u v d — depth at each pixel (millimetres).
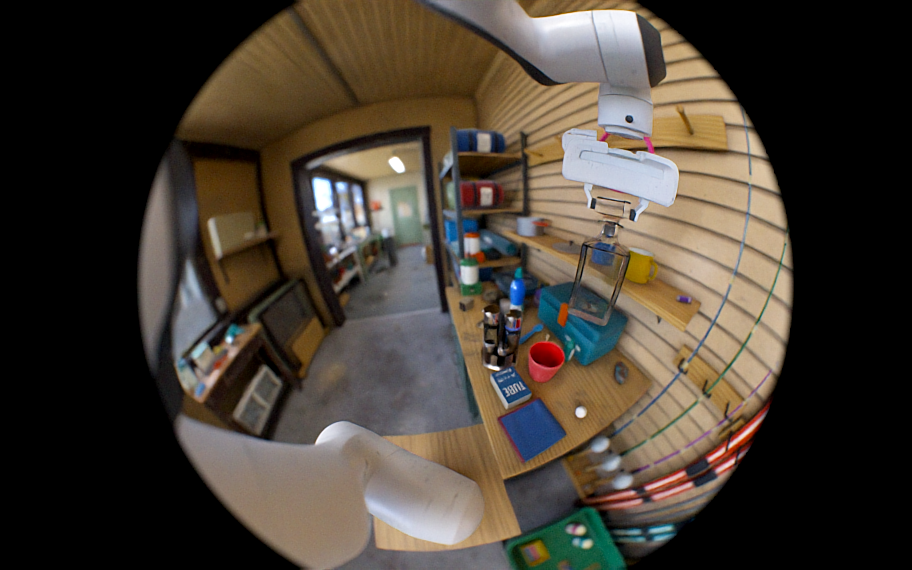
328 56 323
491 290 926
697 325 209
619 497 215
